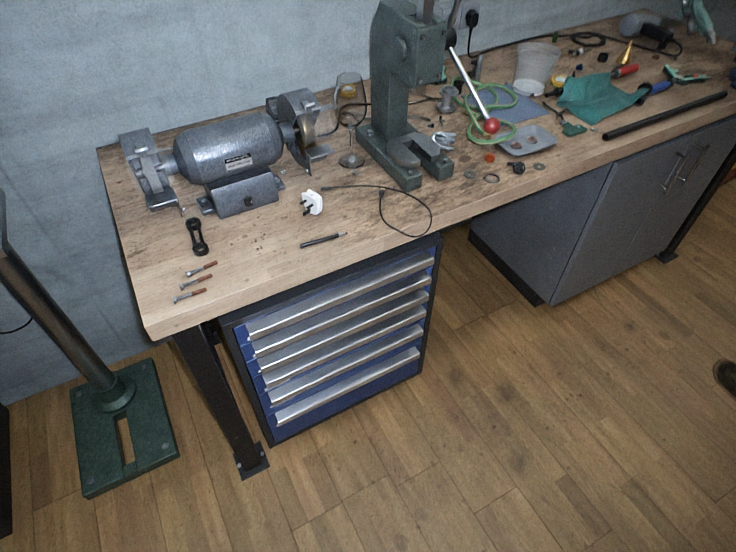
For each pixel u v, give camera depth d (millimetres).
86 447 1600
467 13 1531
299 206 1128
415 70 995
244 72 1362
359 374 1503
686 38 1786
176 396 1775
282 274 981
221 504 1519
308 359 1275
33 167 1257
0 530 1390
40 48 1096
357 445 1648
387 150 1186
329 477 1575
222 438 1666
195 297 939
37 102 1164
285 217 1101
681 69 1612
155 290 952
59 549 1434
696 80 1536
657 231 1966
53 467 1599
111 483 1524
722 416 1717
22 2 1028
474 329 1979
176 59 1252
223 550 1432
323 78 1496
